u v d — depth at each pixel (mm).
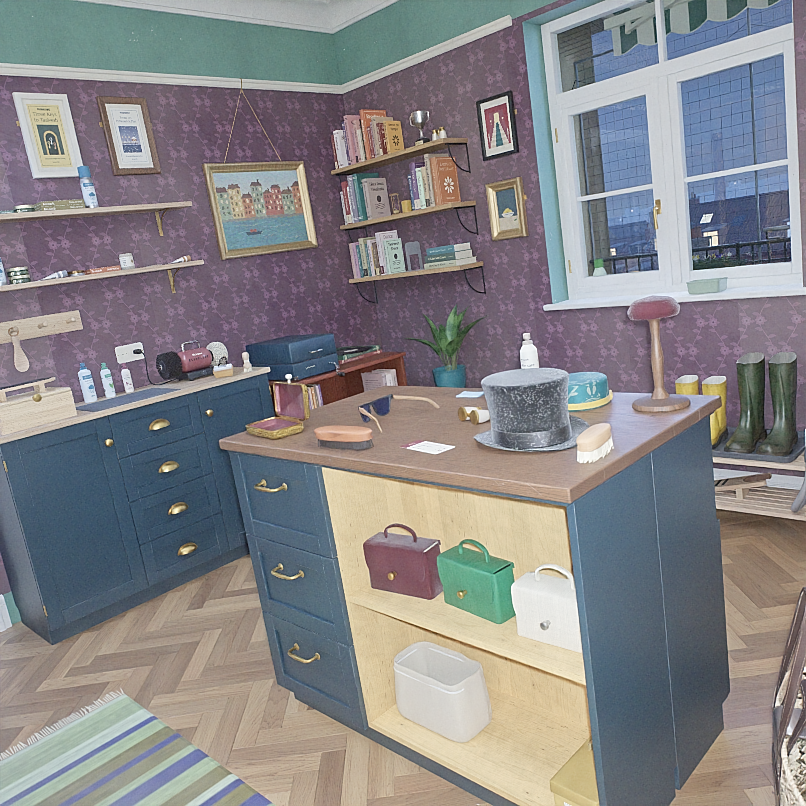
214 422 3428
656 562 1601
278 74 4137
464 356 4319
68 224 3355
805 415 3076
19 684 2723
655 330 1720
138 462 3172
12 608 3253
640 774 1587
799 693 1657
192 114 3771
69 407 3003
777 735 1427
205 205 3844
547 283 3793
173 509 3280
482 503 1937
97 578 3073
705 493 1774
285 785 1973
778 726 1442
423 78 4014
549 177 3737
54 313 3327
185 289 3783
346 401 2430
